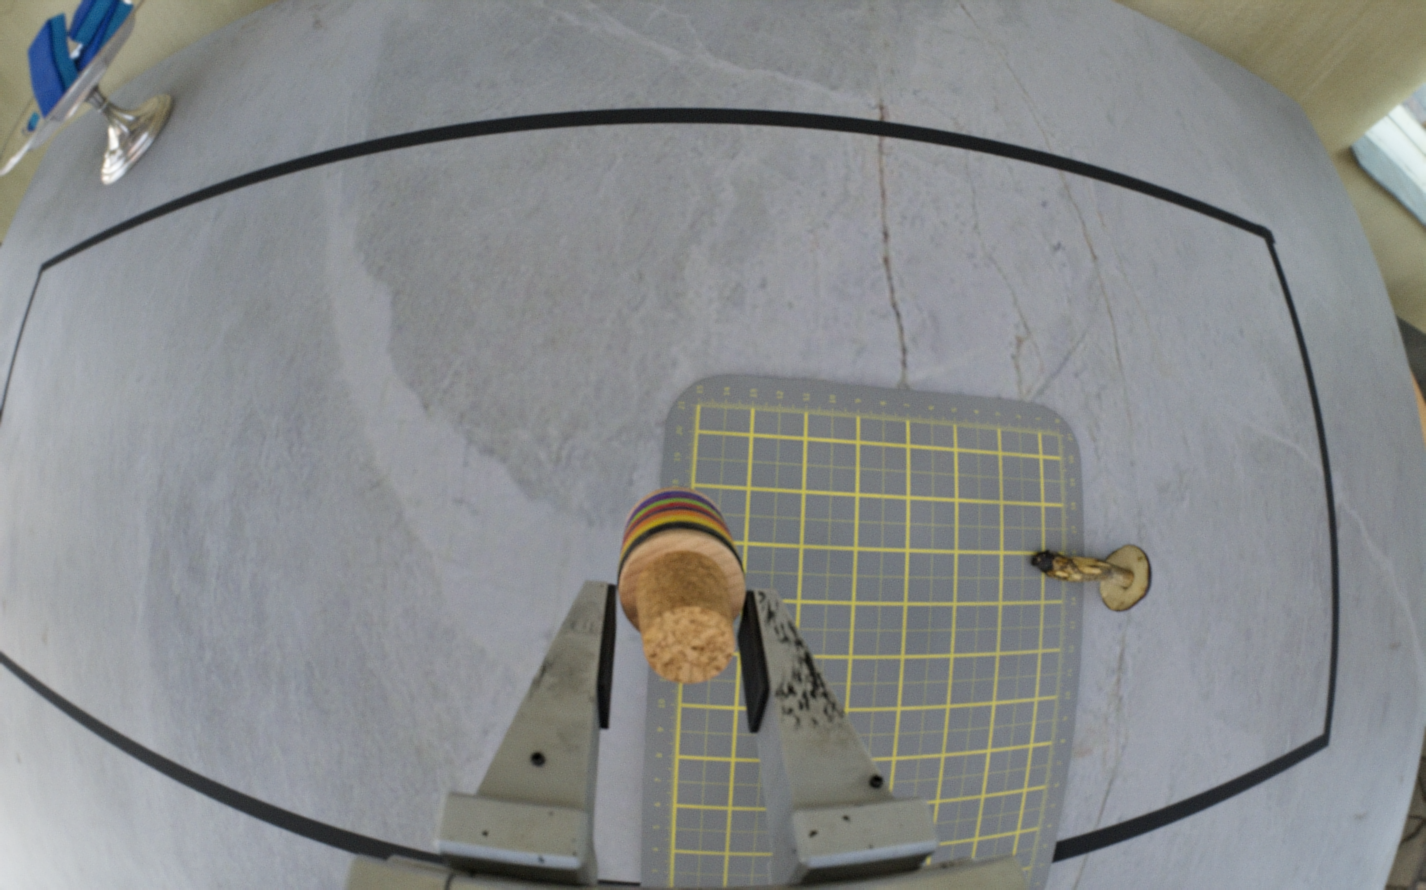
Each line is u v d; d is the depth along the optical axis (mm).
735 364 281
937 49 341
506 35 327
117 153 286
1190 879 230
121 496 247
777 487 267
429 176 299
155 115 301
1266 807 239
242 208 293
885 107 322
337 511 257
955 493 270
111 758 206
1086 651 260
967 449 275
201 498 252
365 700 239
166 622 235
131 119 284
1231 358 303
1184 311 306
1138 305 304
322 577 250
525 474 266
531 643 251
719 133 311
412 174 299
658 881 227
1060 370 290
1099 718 253
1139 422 287
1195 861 233
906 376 284
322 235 289
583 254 290
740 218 298
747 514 264
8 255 284
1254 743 250
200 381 266
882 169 311
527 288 285
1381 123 445
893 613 258
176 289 279
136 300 276
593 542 261
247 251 286
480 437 269
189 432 260
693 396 274
